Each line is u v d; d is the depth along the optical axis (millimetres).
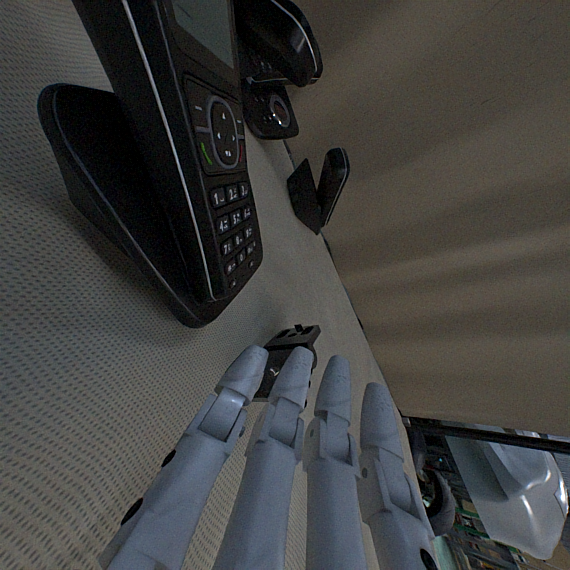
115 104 70
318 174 458
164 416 99
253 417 145
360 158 421
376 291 535
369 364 522
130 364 93
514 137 351
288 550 142
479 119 351
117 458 83
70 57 116
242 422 65
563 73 319
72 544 72
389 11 332
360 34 348
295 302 258
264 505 51
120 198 71
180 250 91
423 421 2001
